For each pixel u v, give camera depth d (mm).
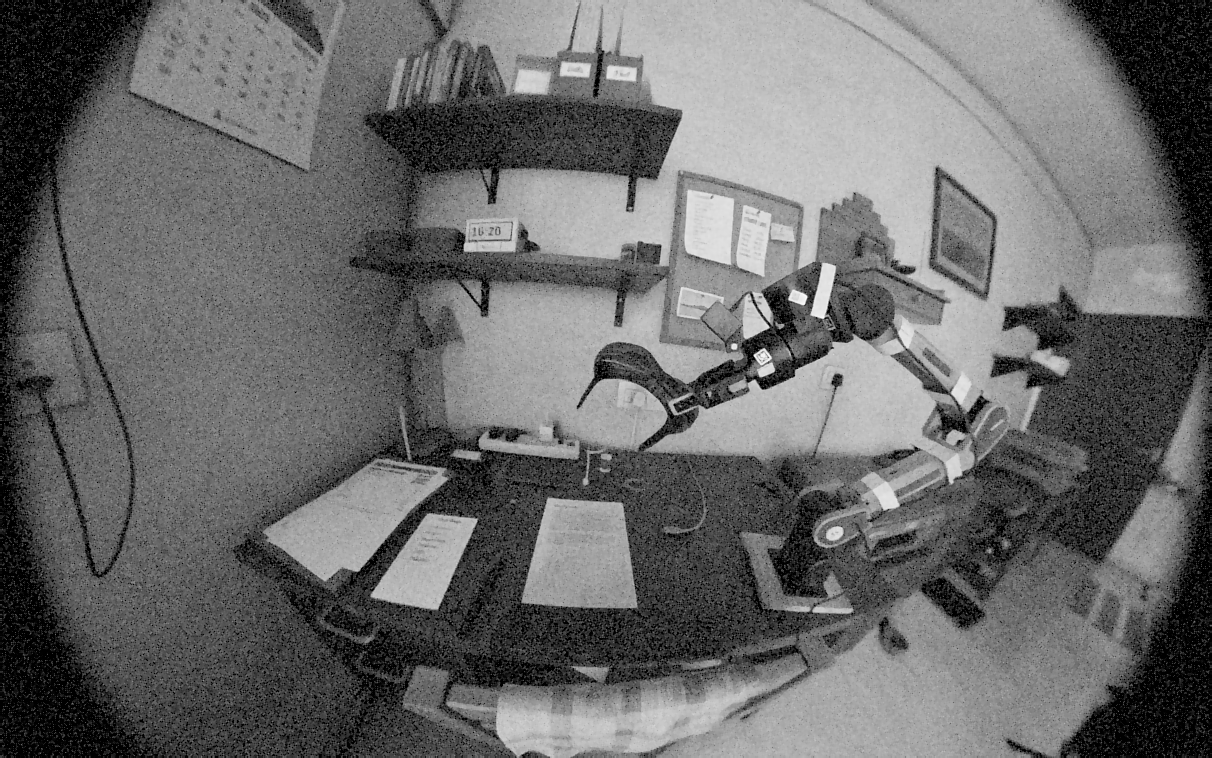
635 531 449
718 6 426
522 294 682
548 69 354
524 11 428
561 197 614
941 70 407
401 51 353
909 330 215
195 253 158
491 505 469
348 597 225
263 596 246
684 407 321
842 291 259
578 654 232
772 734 425
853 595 287
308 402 391
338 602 214
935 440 249
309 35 166
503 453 672
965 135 487
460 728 139
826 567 277
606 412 783
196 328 179
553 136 453
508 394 759
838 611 262
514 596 295
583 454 723
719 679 147
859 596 283
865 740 335
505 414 776
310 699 257
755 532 451
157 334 129
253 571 241
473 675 308
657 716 127
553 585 322
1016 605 498
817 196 612
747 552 390
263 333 286
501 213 618
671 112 363
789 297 252
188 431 174
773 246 650
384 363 616
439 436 668
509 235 436
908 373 785
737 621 275
